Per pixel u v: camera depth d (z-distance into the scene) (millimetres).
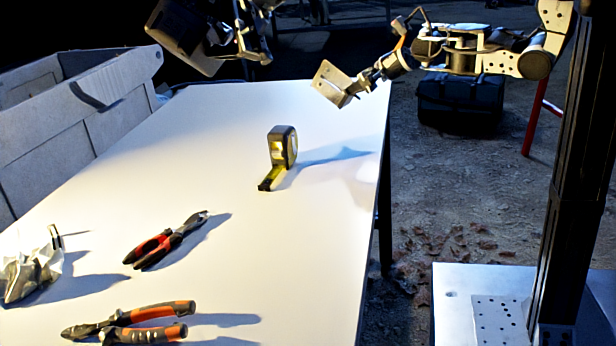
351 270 699
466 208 2108
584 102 609
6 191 1174
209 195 947
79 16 3620
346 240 765
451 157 2549
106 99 1495
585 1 514
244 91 1534
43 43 3768
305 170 997
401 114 3170
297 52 5025
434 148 2669
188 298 683
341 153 1050
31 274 725
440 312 959
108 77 1500
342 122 1209
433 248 1877
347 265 710
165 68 3726
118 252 806
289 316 630
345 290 663
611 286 965
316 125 1210
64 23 3668
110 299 700
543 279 782
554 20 734
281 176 985
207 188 975
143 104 1727
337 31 5749
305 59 4728
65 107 1355
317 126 1203
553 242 722
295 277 699
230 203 910
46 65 1740
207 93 1560
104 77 1482
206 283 709
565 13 719
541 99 2323
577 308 774
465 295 992
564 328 790
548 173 2292
